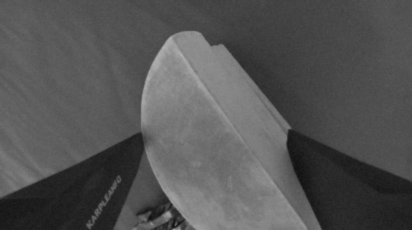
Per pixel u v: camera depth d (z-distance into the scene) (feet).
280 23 0.655
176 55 0.281
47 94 0.888
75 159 0.982
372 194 0.196
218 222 0.374
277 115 0.671
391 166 0.743
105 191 0.273
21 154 1.030
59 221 0.206
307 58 0.674
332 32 0.639
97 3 0.729
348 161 0.247
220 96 0.295
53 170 1.029
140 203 1.004
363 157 0.749
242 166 0.301
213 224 0.383
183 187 0.380
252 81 0.703
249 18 0.665
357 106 0.696
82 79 0.837
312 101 0.715
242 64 0.714
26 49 0.835
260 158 0.294
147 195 0.980
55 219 0.202
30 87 0.891
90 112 0.882
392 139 0.712
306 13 0.634
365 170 0.226
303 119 0.741
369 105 0.689
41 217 0.187
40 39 0.810
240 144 0.288
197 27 0.700
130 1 0.708
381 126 0.704
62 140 0.957
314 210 0.294
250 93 0.510
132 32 0.742
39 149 0.999
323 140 0.753
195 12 0.685
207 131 0.305
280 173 0.314
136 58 0.770
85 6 0.739
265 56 0.694
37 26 0.795
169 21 0.708
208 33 0.700
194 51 0.303
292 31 0.656
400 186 0.197
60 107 0.899
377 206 0.192
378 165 0.749
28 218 0.176
